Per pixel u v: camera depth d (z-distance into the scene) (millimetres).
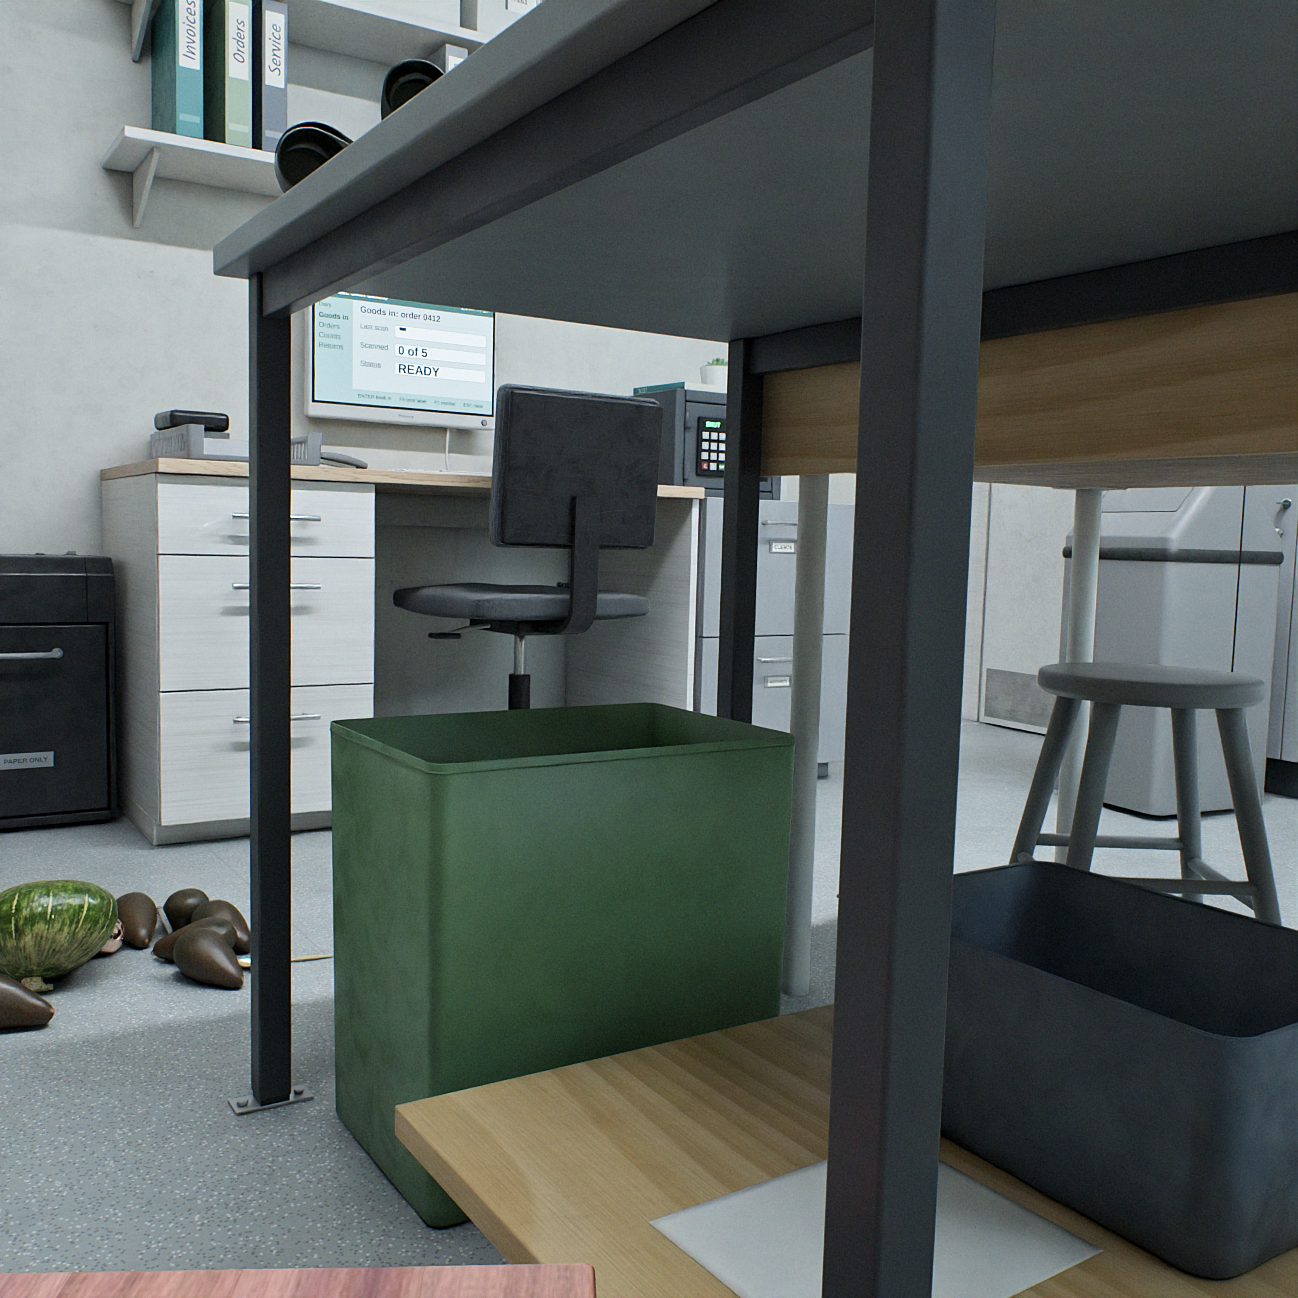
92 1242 1067
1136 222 970
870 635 508
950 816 514
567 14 642
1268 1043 749
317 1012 1595
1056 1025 845
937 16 470
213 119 2691
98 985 1667
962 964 915
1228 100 704
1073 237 1022
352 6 2728
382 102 1158
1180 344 1106
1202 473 1543
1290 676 3132
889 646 499
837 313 1386
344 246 1037
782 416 1578
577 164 710
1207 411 1086
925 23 473
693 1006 1225
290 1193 1156
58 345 2722
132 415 2816
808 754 1667
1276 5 580
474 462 3277
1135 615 2897
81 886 1647
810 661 1656
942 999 521
